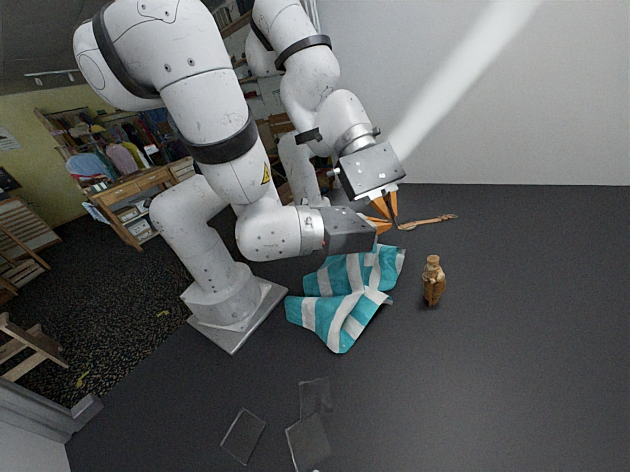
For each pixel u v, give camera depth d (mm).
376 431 290
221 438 325
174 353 466
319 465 277
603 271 388
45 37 2765
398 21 601
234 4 2922
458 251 505
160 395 400
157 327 1714
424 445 269
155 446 337
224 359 427
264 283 551
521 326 349
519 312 366
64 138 5013
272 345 426
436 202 687
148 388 416
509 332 346
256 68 483
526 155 614
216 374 406
